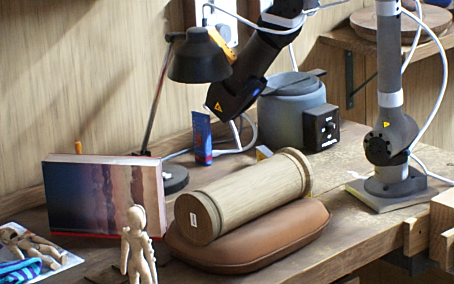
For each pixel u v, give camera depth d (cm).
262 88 248.9
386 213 229.8
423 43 277.0
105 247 223.4
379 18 223.4
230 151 261.2
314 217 218.4
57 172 224.2
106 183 222.7
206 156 255.5
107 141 252.7
